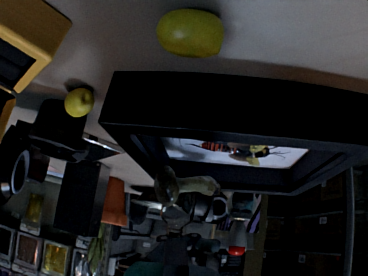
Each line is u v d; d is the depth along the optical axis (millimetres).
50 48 82
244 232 269
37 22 76
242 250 258
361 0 59
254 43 95
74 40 104
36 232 1044
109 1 81
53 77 137
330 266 2703
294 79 112
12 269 933
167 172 181
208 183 201
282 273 3754
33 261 984
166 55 111
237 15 82
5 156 136
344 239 2270
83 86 146
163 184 178
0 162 130
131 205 1205
